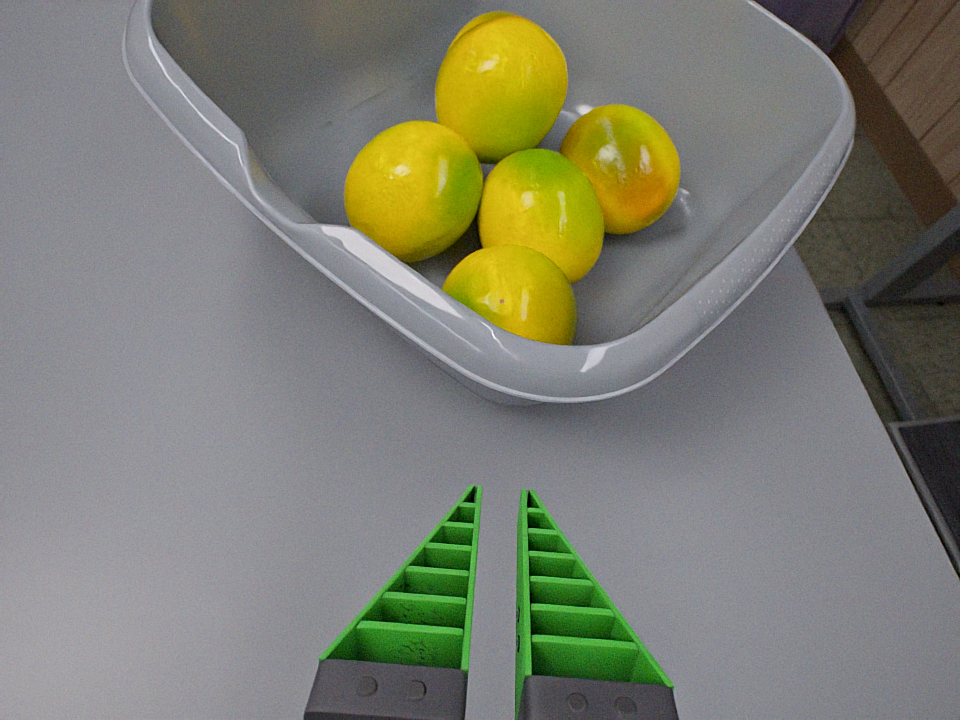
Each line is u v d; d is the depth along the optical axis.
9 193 0.372
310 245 0.247
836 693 0.309
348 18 0.402
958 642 0.333
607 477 0.346
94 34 0.448
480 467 0.337
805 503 0.358
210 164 0.265
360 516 0.314
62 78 0.423
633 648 0.149
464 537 0.186
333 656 0.143
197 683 0.268
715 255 0.327
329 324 0.364
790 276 0.444
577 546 0.324
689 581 0.325
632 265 0.419
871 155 1.718
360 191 0.341
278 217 0.250
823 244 1.513
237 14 0.340
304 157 0.412
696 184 0.446
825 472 0.370
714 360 0.397
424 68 0.466
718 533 0.340
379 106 0.446
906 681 0.318
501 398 0.310
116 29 0.455
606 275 0.413
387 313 0.243
